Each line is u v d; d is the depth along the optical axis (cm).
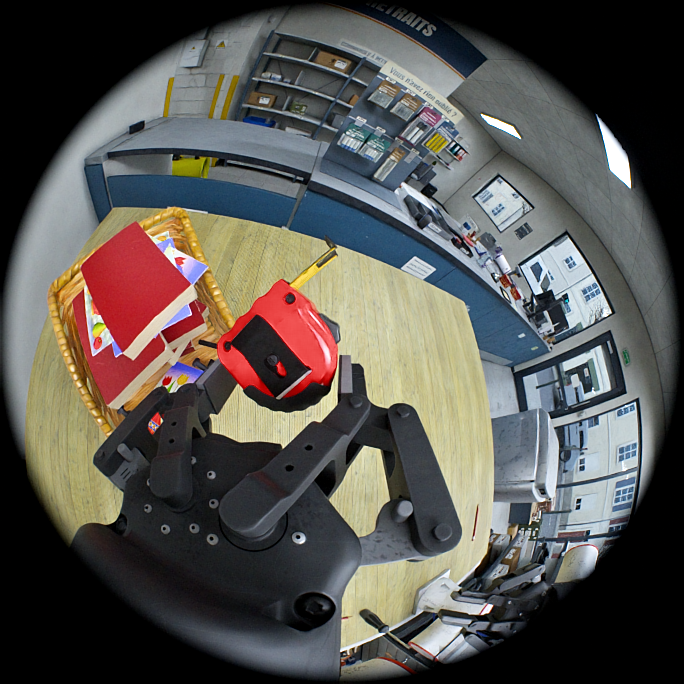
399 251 90.9
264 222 75.4
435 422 54.6
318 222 76.3
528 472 80.0
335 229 80.0
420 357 61.0
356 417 7.5
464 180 421.5
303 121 151.3
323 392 10.7
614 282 114.6
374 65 70.2
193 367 31.6
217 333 35.5
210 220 44.4
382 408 8.5
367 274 63.7
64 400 13.6
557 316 210.4
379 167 67.8
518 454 96.3
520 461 91.2
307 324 10.1
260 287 44.9
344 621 17.9
